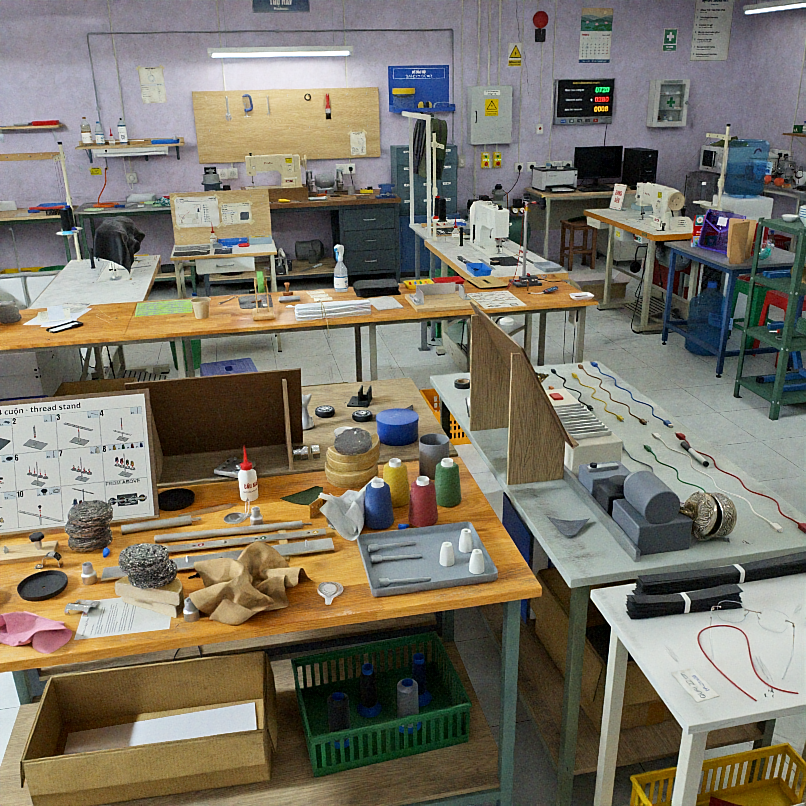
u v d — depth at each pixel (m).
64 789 1.823
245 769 1.914
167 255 7.602
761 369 5.195
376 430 2.432
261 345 5.859
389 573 1.724
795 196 6.825
